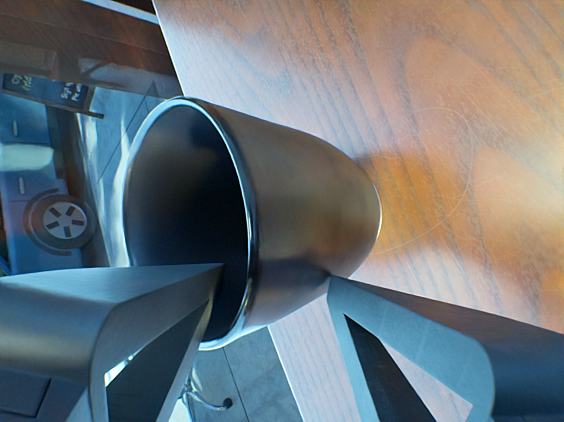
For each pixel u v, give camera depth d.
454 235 0.146
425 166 0.153
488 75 0.132
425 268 0.156
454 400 0.148
